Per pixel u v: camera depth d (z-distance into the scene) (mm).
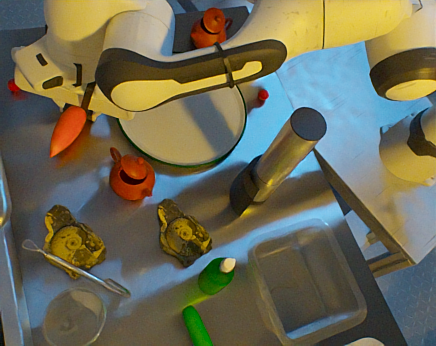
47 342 689
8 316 603
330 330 795
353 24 585
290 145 652
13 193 768
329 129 1136
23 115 831
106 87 594
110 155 836
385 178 1111
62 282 727
